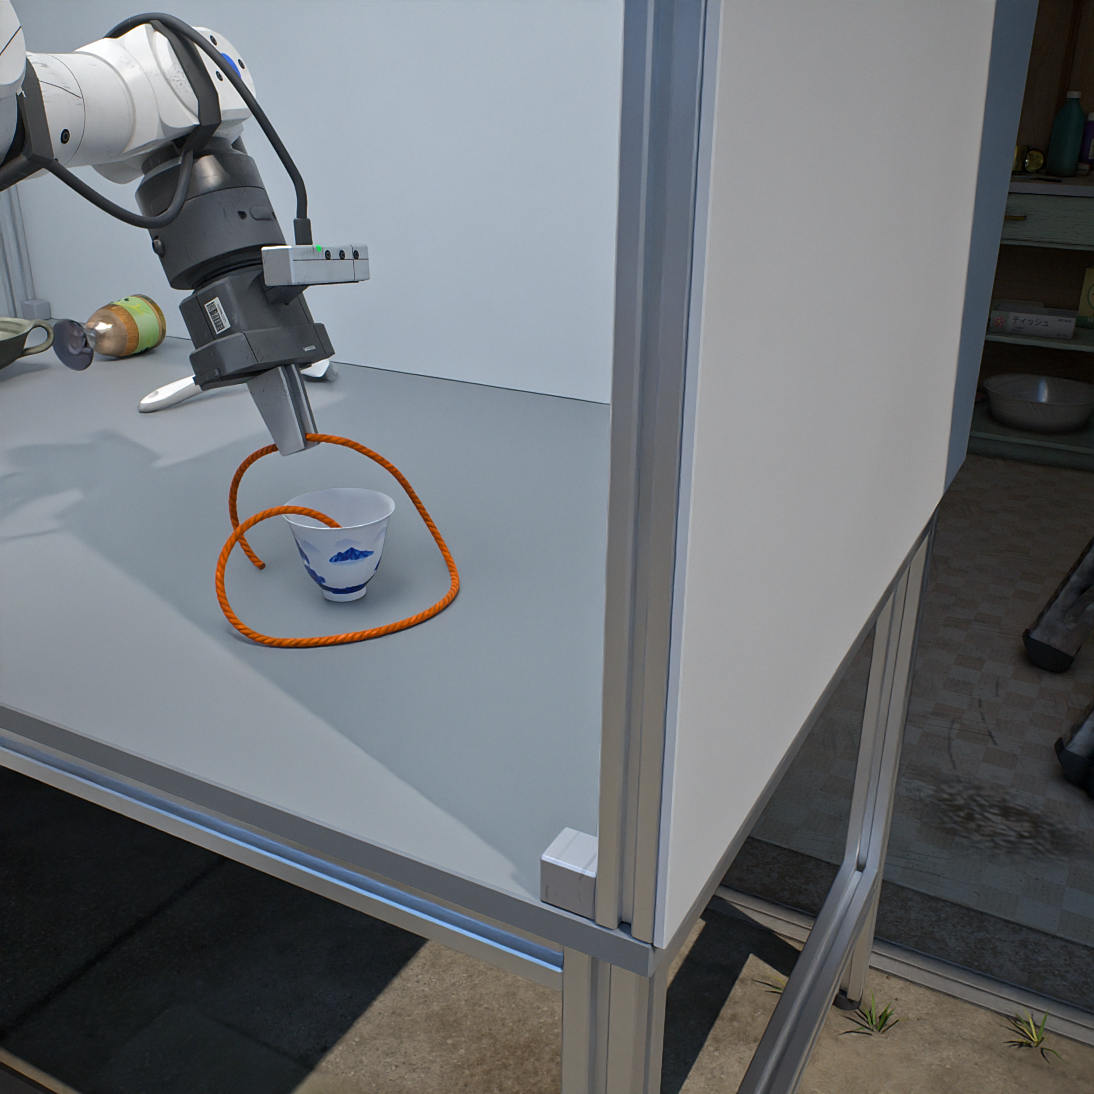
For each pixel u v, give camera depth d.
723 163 0.390
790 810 1.770
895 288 0.685
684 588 0.444
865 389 0.664
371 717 0.695
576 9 1.181
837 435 0.623
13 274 1.684
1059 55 3.312
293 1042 1.350
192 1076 1.303
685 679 0.465
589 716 0.698
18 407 1.291
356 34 1.312
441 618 0.817
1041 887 1.610
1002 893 1.598
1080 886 1.613
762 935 1.522
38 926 1.524
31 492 1.043
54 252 1.670
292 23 1.347
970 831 1.726
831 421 0.604
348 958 1.476
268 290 0.798
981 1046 1.354
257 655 0.765
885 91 0.570
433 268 1.372
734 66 0.382
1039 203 3.036
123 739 0.670
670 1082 1.302
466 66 1.261
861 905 1.254
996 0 0.801
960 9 0.696
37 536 0.949
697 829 0.525
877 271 0.633
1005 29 0.859
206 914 1.548
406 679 0.737
